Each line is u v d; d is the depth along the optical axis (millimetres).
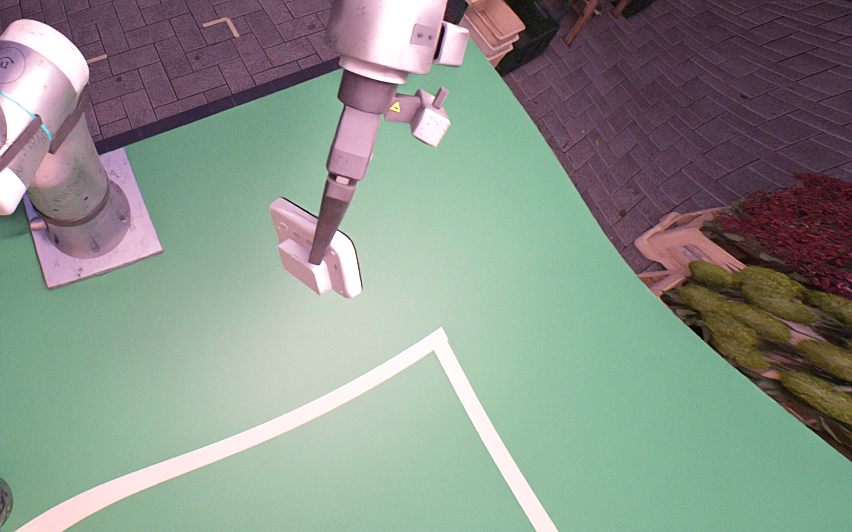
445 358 704
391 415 649
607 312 729
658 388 663
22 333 720
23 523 547
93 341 725
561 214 860
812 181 1382
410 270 811
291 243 514
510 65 2196
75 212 685
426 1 380
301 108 1013
